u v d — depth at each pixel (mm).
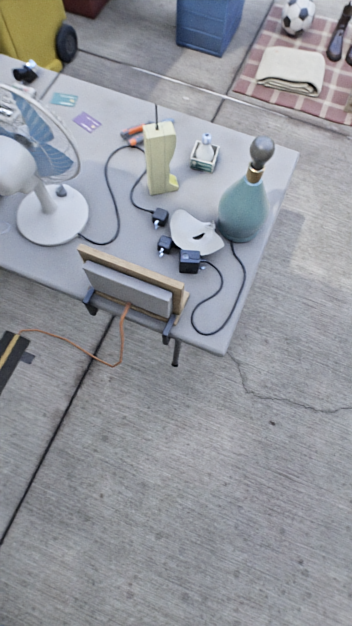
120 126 1196
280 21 2502
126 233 1060
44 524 1446
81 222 1049
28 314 1742
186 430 1585
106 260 813
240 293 1000
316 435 1592
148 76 2297
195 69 2330
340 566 1426
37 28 1993
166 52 2376
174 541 1440
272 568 1417
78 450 1544
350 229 1955
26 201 1065
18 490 1485
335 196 2025
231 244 1045
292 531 1463
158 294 821
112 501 1482
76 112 1211
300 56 2264
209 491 1505
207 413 1611
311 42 2443
